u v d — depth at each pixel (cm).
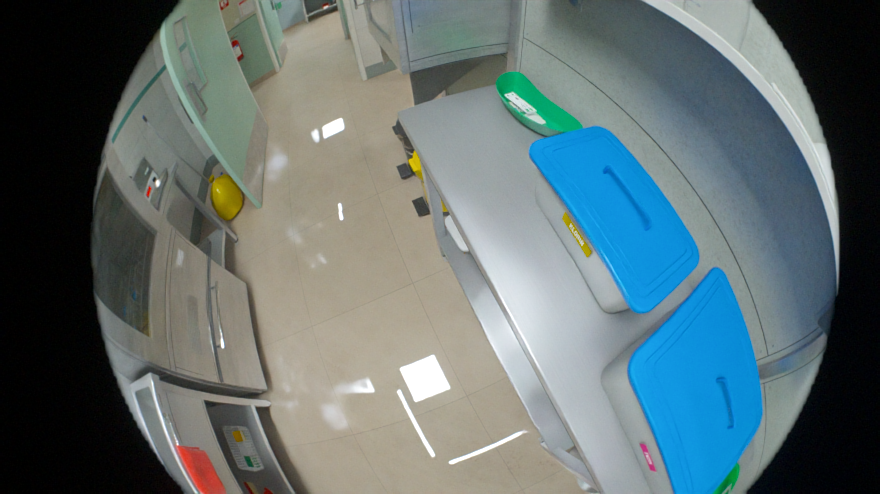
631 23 33.2
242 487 58.6
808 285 12.7
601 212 40.4
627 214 40.3
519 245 52.9
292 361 120.1
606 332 45.0
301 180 173.9
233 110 131.1
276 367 117.5
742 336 26.2
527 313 47.3
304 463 92.5
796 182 13.9
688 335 28.1
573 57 55.1
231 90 125.6
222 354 80.7
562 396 40.4
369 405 112.6
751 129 21.1
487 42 71.1
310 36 349.1
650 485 26.9
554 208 49.4
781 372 16.9
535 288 49.2
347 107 209.7
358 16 165.7
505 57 81.6
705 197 38.5
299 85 244.4
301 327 128.9
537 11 54.4
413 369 121.5
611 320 45.9
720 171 32.4
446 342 127.4
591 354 43.4
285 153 189.0
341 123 199.5
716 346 26.5
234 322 102.5
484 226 54.8
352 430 105.8
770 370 21.1
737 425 18.4
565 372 42.3
